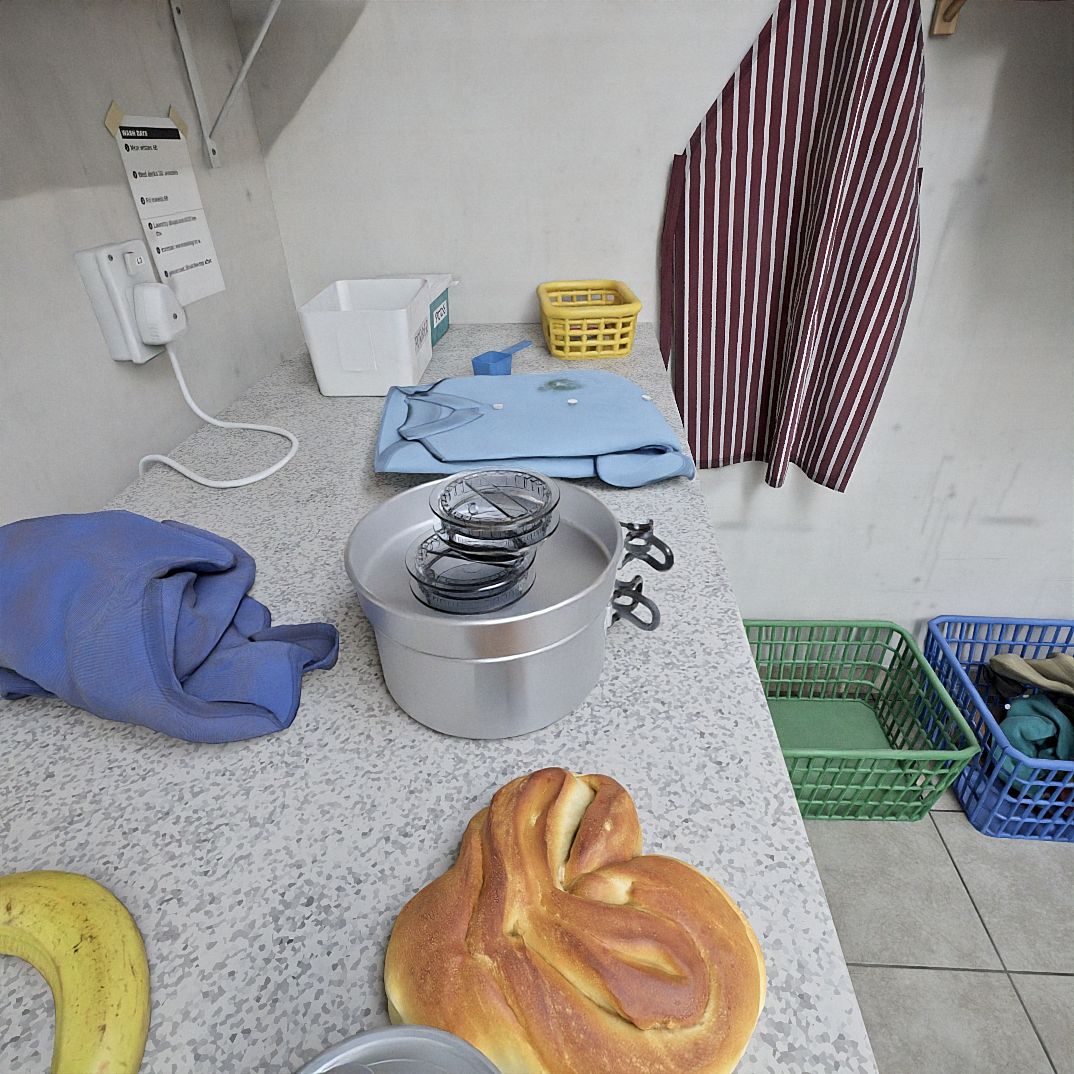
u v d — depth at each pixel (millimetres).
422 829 351
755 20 956
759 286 1128
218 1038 273
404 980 262
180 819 359
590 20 966
